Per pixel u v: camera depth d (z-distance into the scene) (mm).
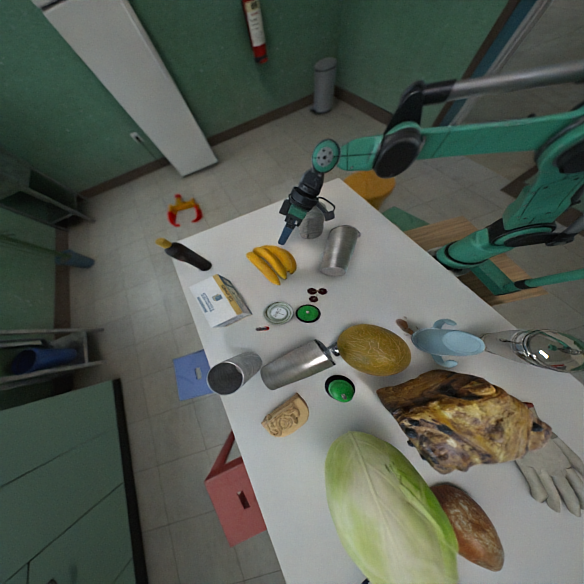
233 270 513
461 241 371
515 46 968
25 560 617
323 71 1580
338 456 256
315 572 281
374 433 328
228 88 1660
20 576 596
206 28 1321
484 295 448
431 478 294
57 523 707
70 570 676
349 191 539
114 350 1334
